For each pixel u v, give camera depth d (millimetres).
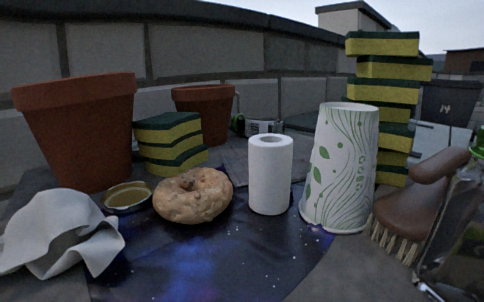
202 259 170
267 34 707
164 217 210
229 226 210
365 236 184
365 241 178
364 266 152
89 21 384
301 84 883
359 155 172
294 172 308
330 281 144
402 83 220
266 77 759
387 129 236
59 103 204
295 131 597
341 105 213
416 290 122
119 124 273
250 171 222
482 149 86
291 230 201
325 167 188
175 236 198
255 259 170
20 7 289
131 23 440
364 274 144
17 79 321
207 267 162
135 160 388
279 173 208
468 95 2081
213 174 252
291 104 866
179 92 394
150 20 468
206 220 210
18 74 321
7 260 134
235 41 624
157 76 507
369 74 233
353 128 168
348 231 187
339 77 1102
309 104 951
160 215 215
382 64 225
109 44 417
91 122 237
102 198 244
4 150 329
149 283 146
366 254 163
